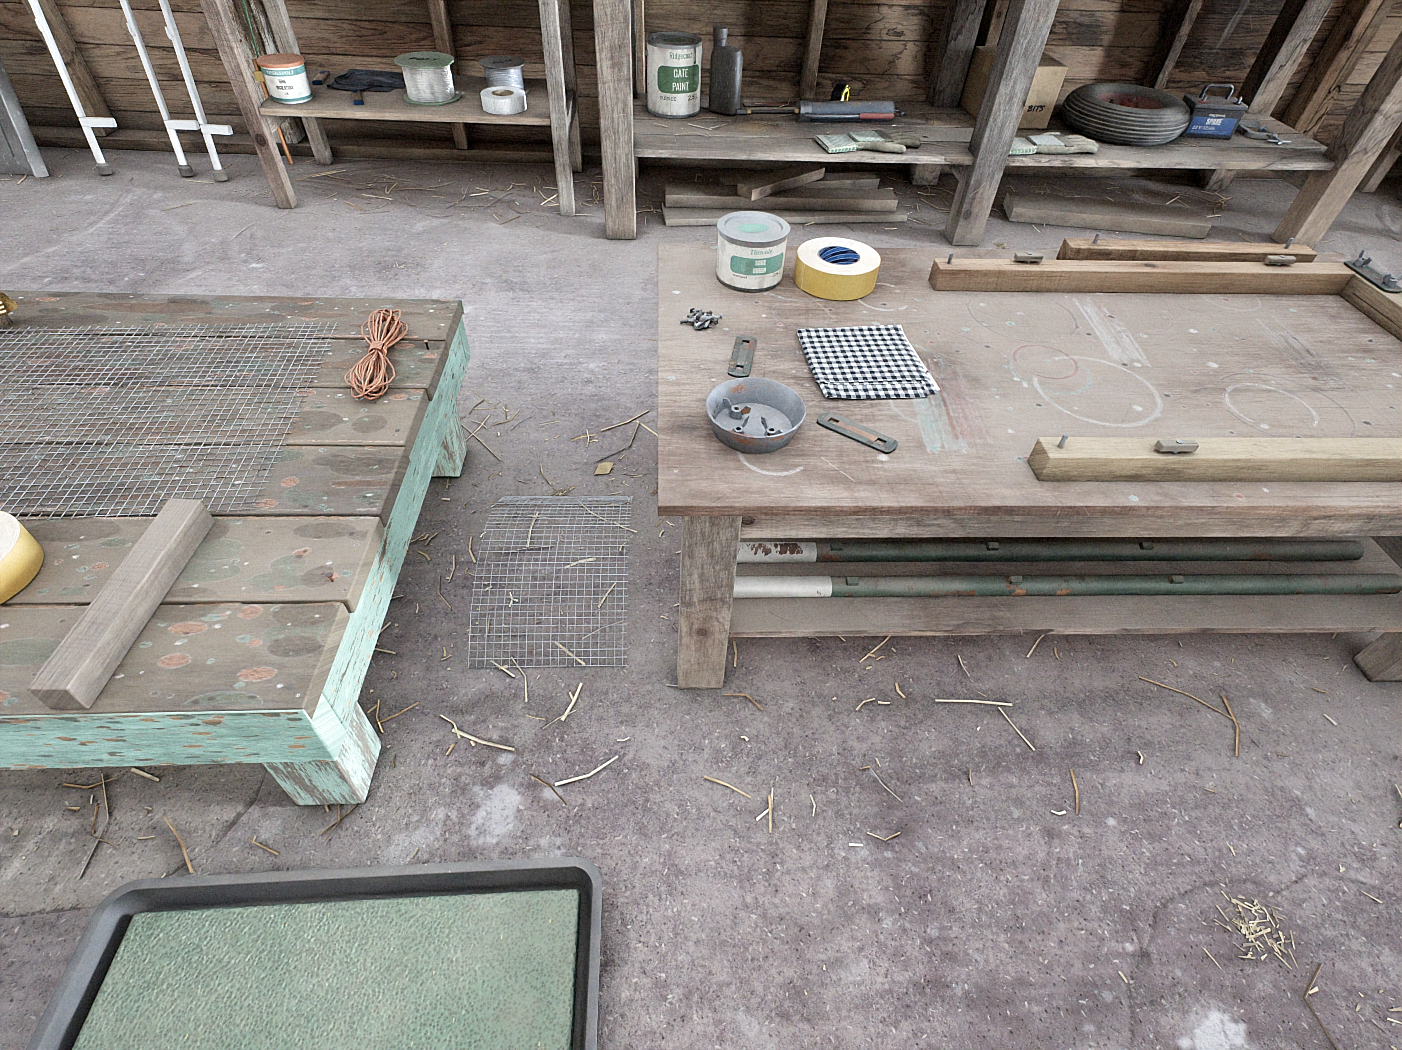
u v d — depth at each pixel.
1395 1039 0.837
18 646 0.761
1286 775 1.057
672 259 1.218
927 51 2.491
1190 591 1.109
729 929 0.885
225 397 1.069
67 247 2.033
